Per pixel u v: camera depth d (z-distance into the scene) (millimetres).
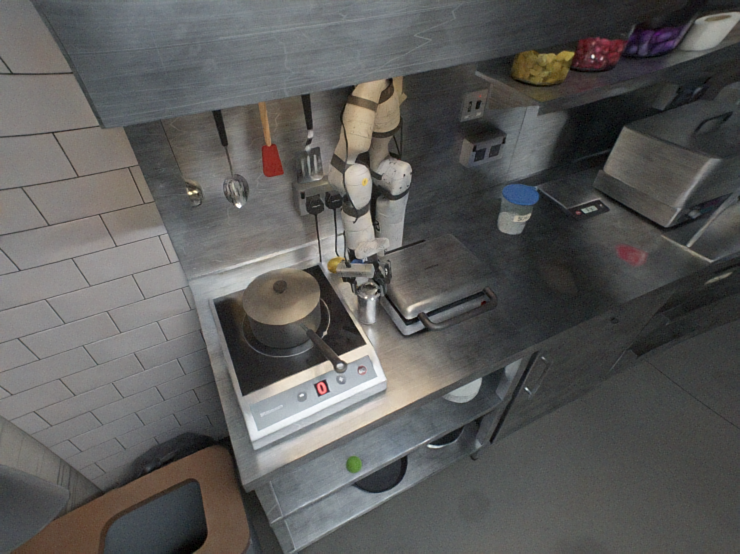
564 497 1656
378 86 855
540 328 1136
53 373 1208
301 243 1304
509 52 589
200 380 1515
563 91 1064
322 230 1309
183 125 930
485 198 1562
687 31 1219
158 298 1203
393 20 487
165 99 432
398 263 1156
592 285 1254
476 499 1647
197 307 1201
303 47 460
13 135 822
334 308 1061
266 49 445
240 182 1016
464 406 1376
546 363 1254
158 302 1212
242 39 429
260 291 964
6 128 812
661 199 1420
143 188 984
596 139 1657
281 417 885
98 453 1518
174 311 1259
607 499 1657
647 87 1590
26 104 800
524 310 1183
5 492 843
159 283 1172
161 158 954
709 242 1381
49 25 366
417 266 1146
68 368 1220
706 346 2181
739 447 1835
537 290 1240
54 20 365
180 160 976
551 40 610
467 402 1386
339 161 896
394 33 497
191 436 1530
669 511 1648
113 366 1290
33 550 1009
